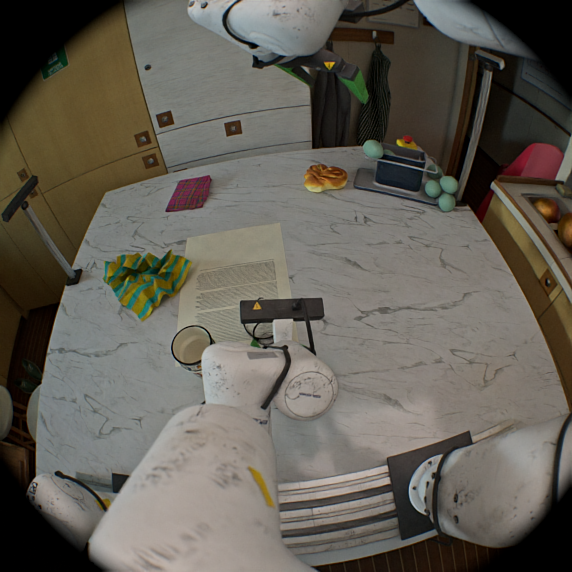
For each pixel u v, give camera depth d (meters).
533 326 0.646
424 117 1.705
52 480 0.207
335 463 0.520
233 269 0.817
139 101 0.926
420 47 1.270
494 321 0.670
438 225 0.880
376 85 1.365
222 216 0.952
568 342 0.638
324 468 0.516
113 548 0.056
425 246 0.830
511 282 0.736
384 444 0.534
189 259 0.851
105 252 0.907
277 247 0.854
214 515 0.087
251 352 0.323
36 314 1.784
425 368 0.621
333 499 0.476
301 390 0.318
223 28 0.183
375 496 0.440
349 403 0.592
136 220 0.990
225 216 0.951
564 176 0.895
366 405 0.586
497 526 0.111
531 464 0.113
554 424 0.132
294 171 1.081
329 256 0.824
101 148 1.034
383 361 0.640
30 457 1.115
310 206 0.952
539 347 0.607
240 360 0.308
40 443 0.513
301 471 0.515
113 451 0.530
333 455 0.530
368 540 0.387
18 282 1.473
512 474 0.121
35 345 1.616
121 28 0.631
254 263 0.825
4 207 1.025
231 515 0.092
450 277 0.760
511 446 0.139
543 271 0.743
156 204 1.033
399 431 0.546
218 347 0.322
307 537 0.402
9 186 0.953
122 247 0.911
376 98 1.511
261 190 1.021
